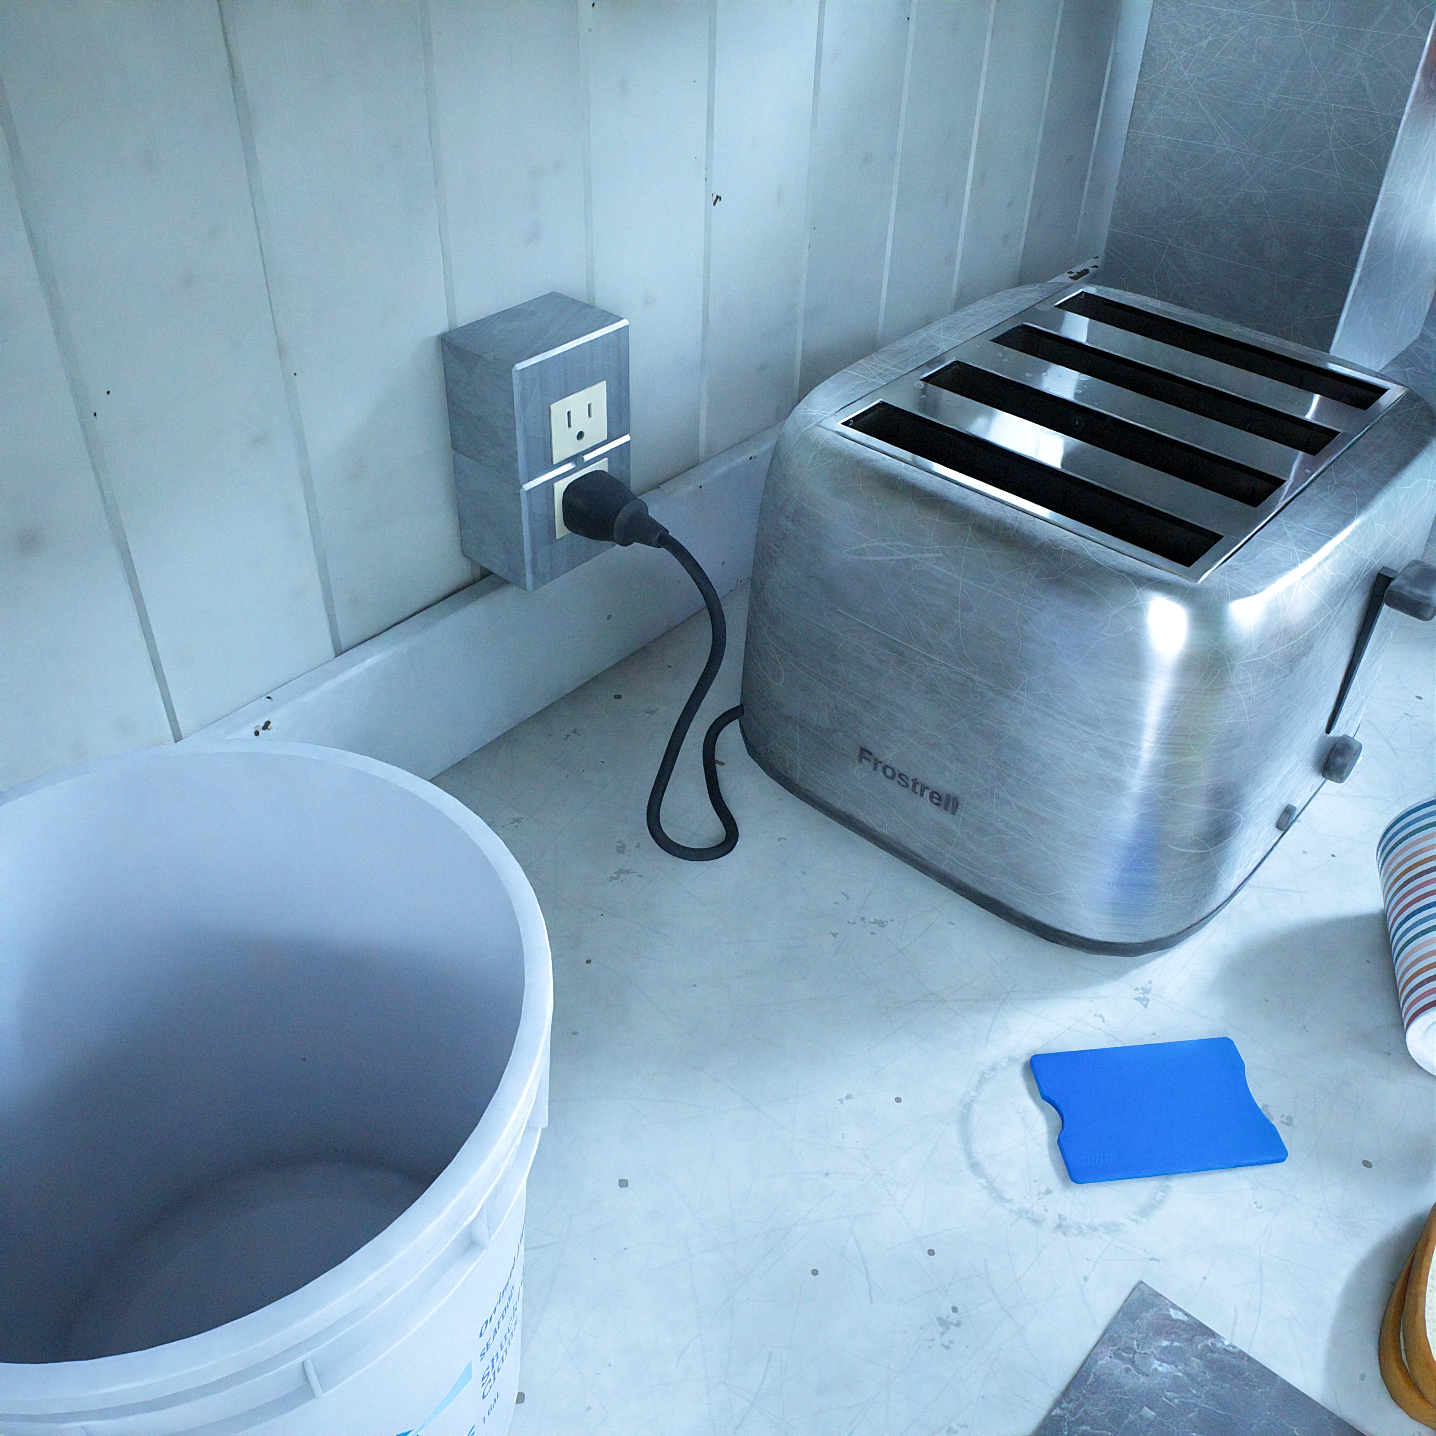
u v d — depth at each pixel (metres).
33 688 0.519
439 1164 0.490
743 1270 0.496
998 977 0.606
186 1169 0.488
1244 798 0.569
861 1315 0.483
